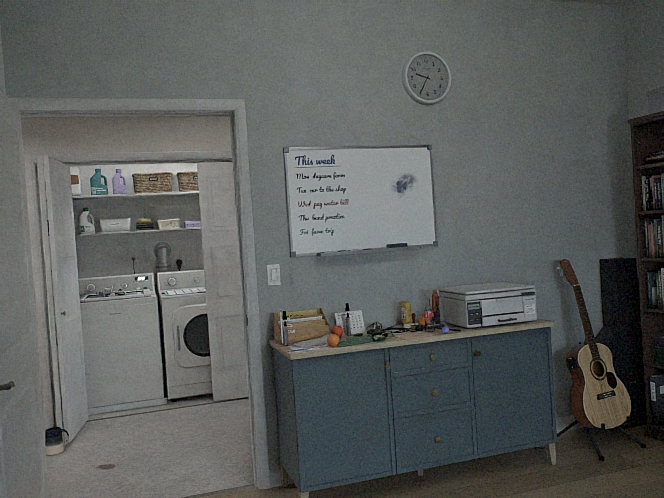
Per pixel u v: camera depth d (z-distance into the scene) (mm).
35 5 2974
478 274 3722
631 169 4077
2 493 2048
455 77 3675
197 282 5848
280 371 3156
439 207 3641
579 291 3665
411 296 3585
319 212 3401
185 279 5827
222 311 5128
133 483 3499
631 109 4047
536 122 3850
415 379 3093
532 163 3840
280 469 3338
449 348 3153
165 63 3160
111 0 3080
